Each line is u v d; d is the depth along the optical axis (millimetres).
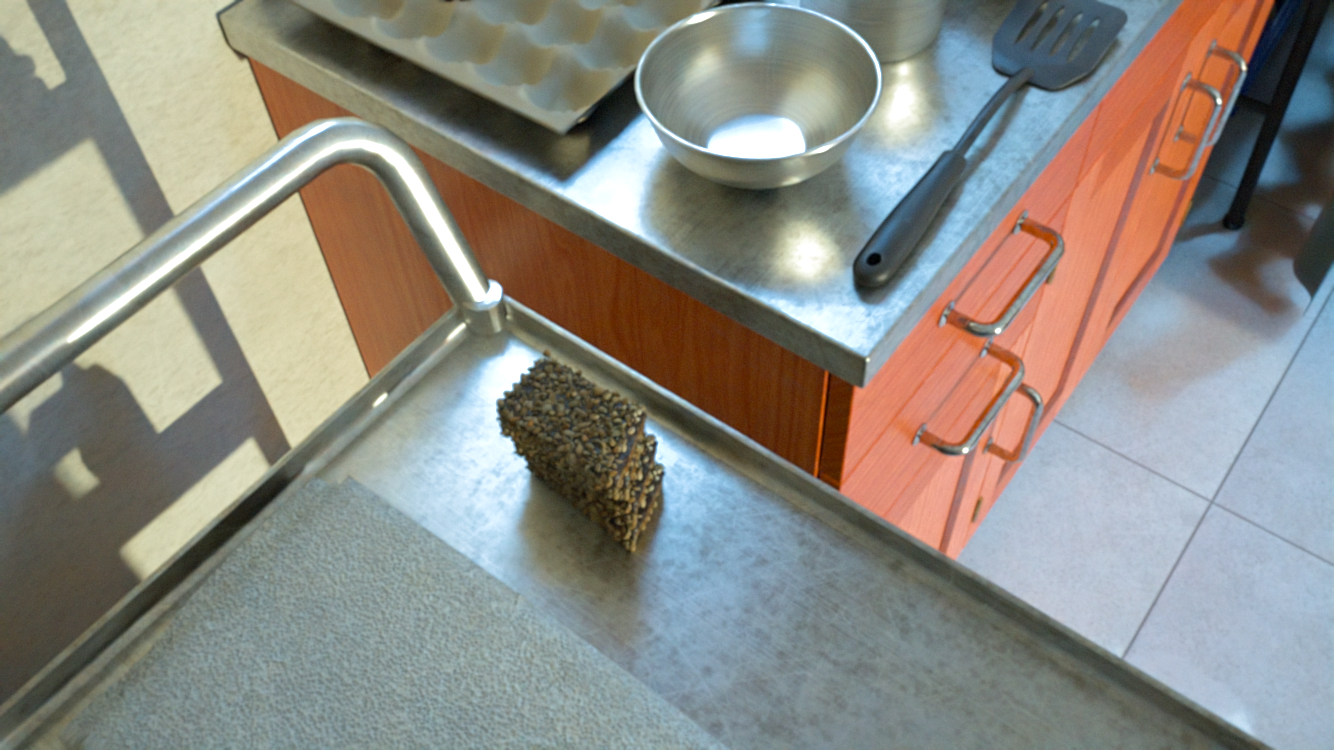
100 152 897
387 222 1001
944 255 733
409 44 840
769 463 617
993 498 1470
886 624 573
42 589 1056
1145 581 1526
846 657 563
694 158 728
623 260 804
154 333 1022
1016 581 1533
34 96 833
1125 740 533
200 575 603
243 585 574
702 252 743
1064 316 1298
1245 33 1380
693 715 548
